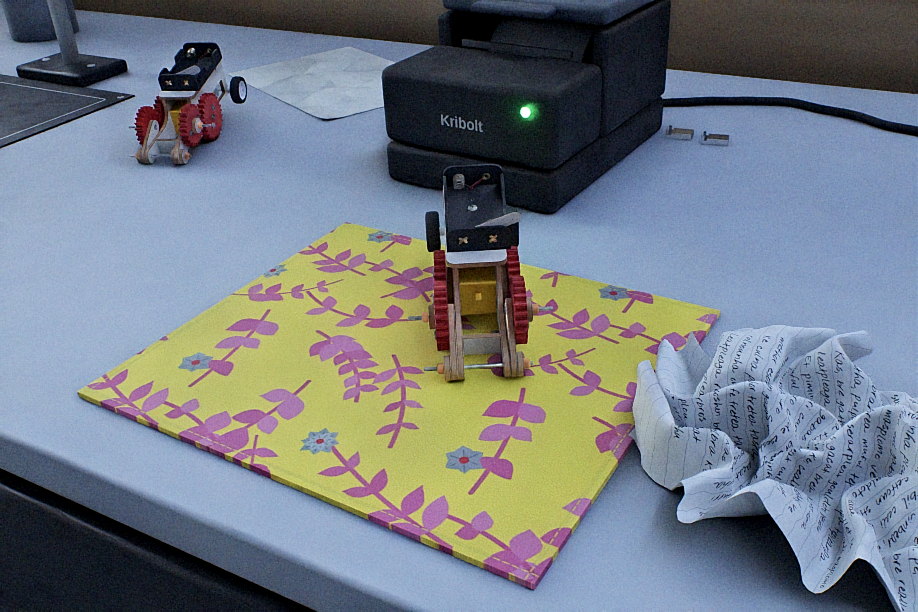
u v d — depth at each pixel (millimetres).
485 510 360
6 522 452
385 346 467
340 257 557
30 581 473
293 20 1121
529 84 576
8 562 476
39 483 428
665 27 685
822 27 828
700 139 705
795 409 368
